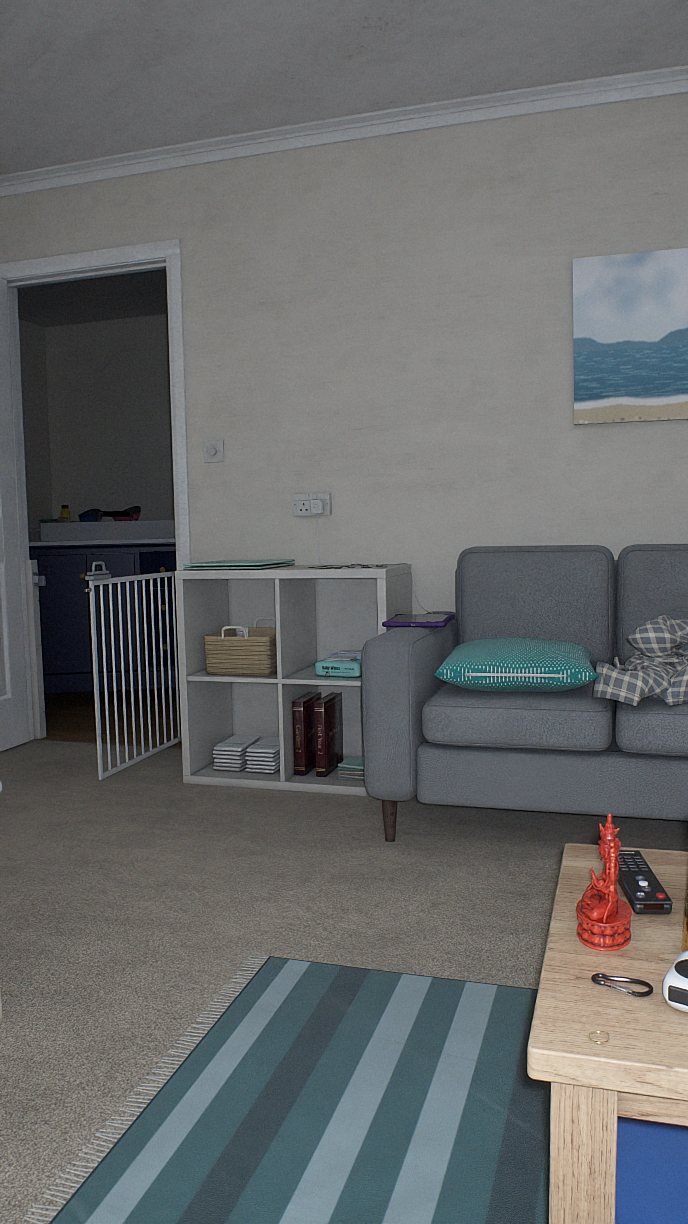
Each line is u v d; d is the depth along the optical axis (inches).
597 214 119.63
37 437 247.27
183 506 140.77
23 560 154.03
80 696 198.07
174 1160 49.77
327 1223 44.88
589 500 123.36
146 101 119.53
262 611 137.96
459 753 96.69
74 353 247.63
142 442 243.89
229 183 134.48
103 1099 55.77
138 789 124.90
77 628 181.27
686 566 108.24
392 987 68.76
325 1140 51.28
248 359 136.11
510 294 123.94
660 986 35.20
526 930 78.52
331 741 127.41
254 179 133.27
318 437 133.97
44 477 250.50
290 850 99.82
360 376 131.25
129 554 181.07
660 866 47.71
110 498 248.33
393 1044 61.00
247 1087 56.48
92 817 112.78
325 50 107.69
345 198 129.50
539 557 113.38
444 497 129.24
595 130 118.69
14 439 151.45
